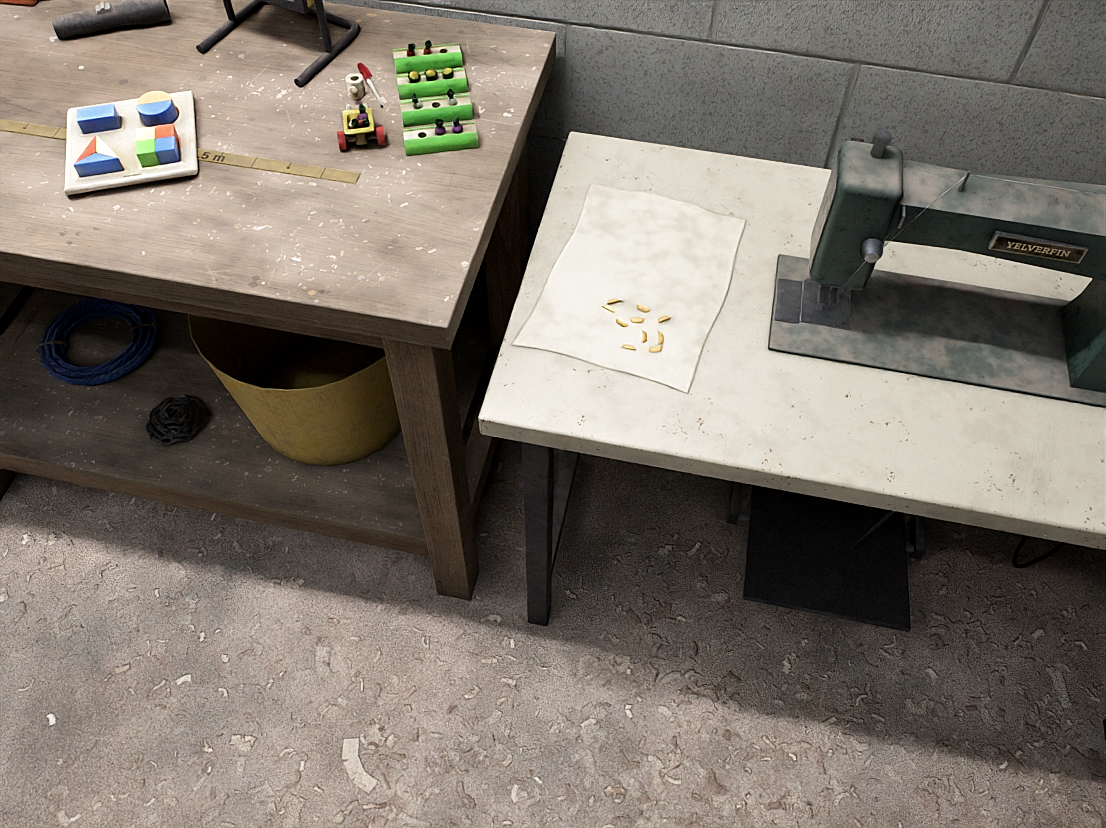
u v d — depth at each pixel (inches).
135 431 72.51
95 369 74.93
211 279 45.89
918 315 50.83
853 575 68.96
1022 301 51.48
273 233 47.73
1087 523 43.80
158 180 49.55
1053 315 50.91
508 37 57.64
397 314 44.67
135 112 52.12
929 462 45.69
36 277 51.84
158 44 57.06
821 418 47.15
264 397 61.62
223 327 68.85
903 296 51.61
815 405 47.61
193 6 59.43
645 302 51.48
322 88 54.61
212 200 49.11
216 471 70.49
